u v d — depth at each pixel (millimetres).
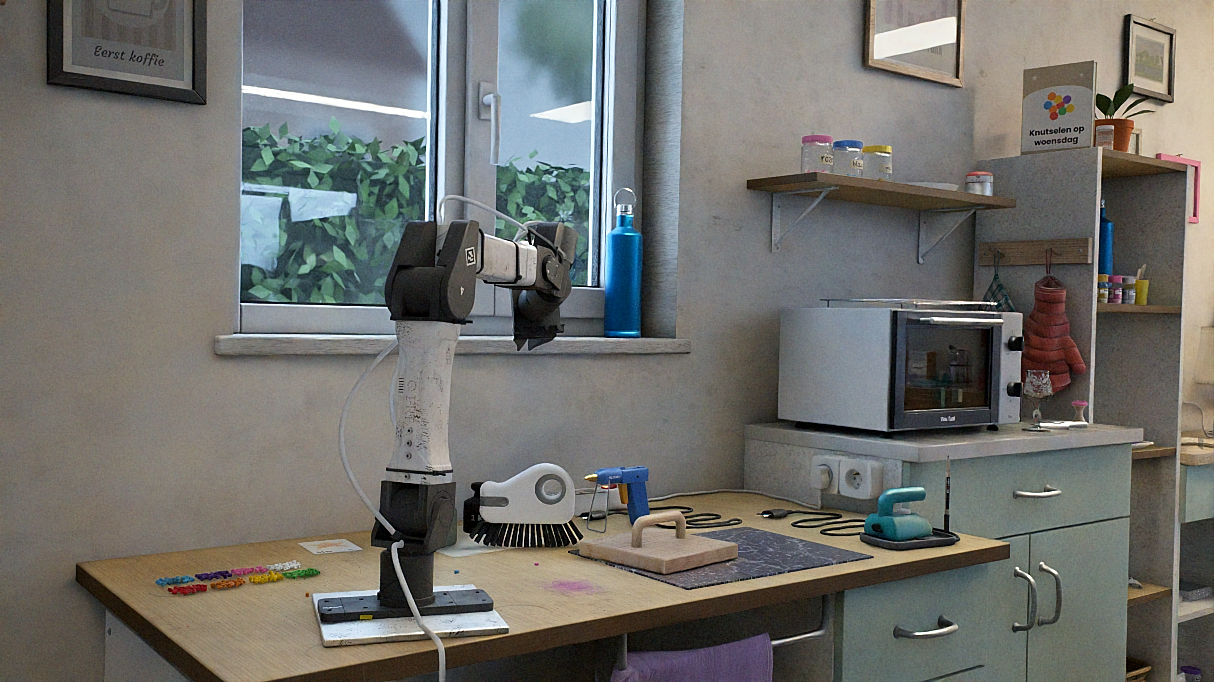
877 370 2123
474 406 1982
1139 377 2940
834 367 2207
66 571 1586
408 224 1379
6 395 1533
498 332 2142
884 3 2611
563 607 1382
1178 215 2864
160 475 1658
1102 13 3205
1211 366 3399
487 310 2100
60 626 1584
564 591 1462
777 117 2423
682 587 1491
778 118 2425
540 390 2067
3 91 1519
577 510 2014
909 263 2716
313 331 1915
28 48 1536
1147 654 2925
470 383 1975
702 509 2113
